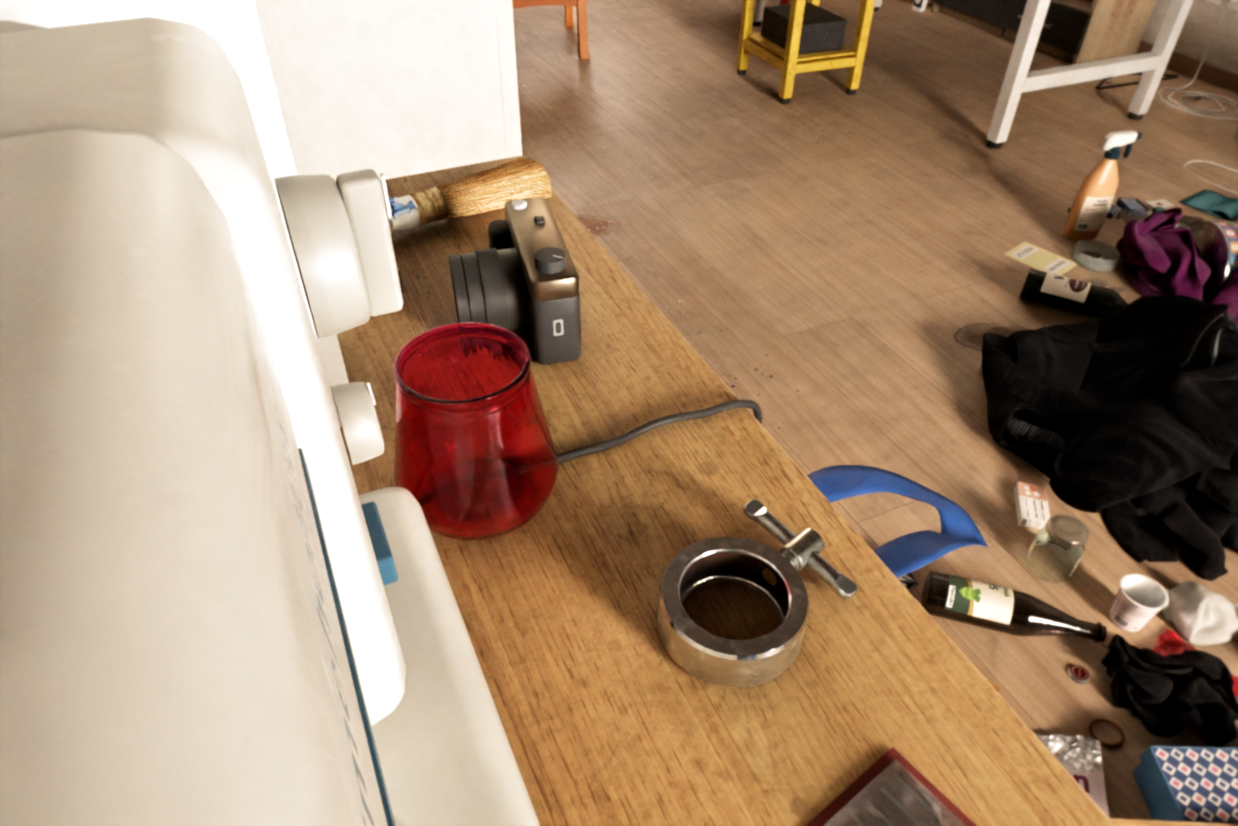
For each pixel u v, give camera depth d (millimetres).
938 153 2656
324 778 73
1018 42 2494
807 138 2741
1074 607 1308
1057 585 1341
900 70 3273
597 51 3431
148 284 109
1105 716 1165
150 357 96
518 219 582
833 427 1636
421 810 251
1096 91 3112
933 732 361
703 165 2573
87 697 62
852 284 2044
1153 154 2666
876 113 2917
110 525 75
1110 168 2099
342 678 117
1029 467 1551
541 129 2788
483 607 411
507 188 717
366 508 305
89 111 161
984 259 2141
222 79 194
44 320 97
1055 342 1727
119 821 55
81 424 85
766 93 3063
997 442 1569
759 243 2198
